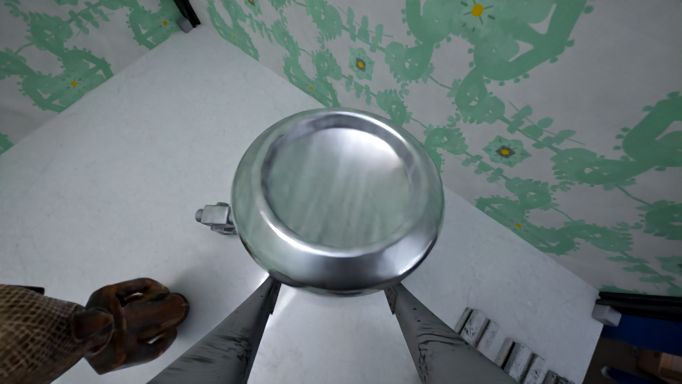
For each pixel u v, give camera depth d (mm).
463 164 291
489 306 300
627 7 119
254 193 57
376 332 289
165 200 341
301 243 51
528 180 245
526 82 176
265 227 54
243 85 413
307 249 51
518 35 158
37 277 304
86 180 350
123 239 322
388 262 53
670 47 120
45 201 338
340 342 285
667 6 111
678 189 165
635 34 124
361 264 52
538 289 308
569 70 154
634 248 225
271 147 65
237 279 307
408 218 57
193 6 429
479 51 181
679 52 119
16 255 312
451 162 303
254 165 61
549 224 274
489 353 283
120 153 366
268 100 403
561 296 305
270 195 63
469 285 309
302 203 66
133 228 327
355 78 297
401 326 97
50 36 332
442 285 308
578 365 280
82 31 354
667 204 177
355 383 271
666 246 202
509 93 191
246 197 58
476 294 305
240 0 325
